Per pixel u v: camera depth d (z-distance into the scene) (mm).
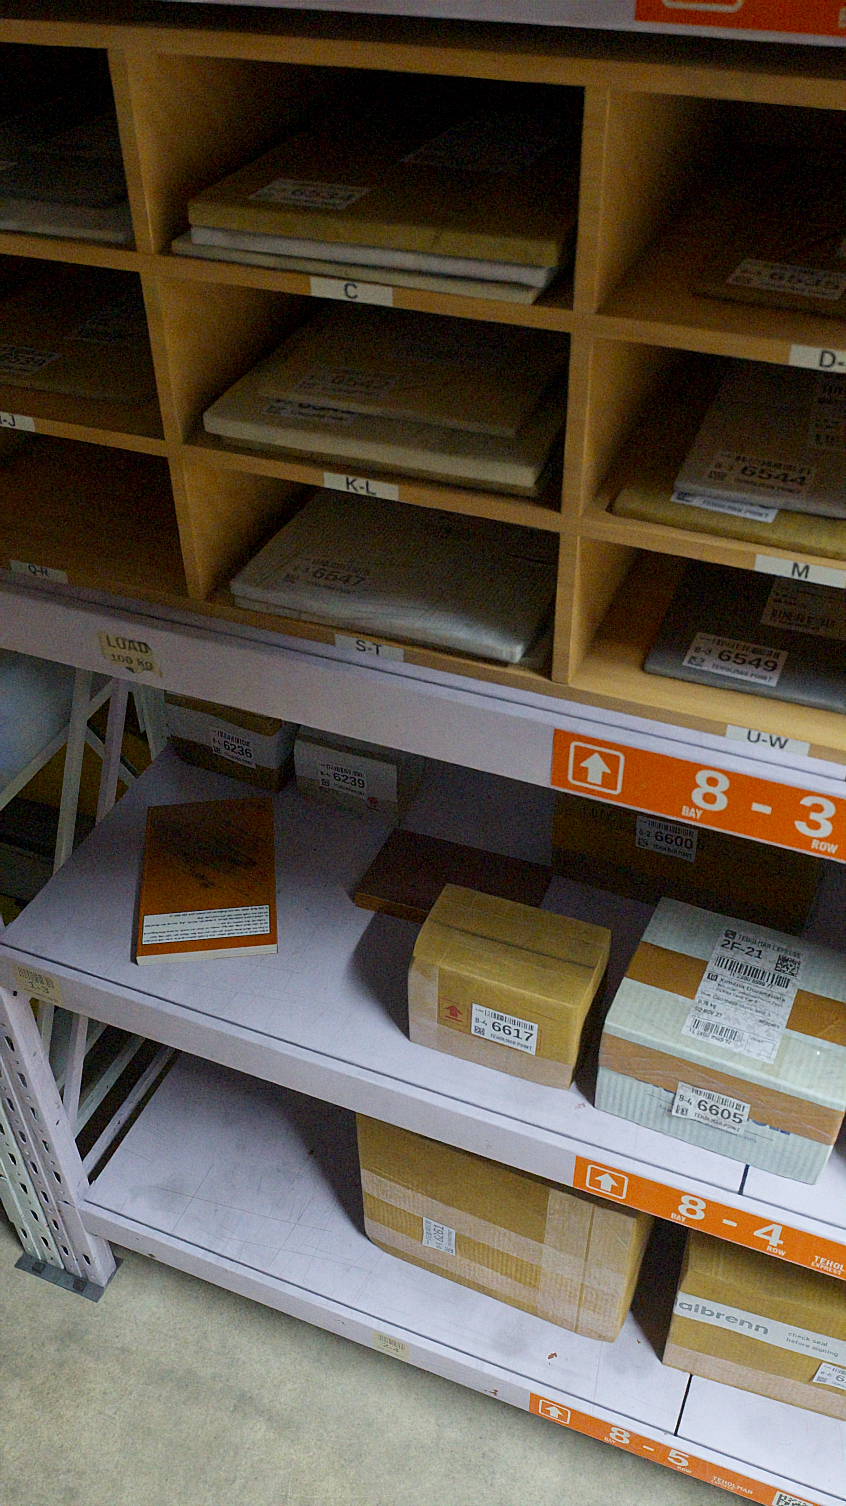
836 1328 1267
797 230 757
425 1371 1626
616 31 651
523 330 890
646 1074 1074
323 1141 1654
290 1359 1640
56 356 933
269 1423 1580
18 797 2145
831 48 618
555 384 836
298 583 898
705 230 778
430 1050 1185
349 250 715
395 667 874
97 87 1016
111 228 776
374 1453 1551
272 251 734
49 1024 1581
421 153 796
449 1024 1150
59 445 1106
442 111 875
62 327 976
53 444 1107
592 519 757
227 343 864
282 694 906
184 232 786
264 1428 1575
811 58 602
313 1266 1525
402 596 885
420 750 887
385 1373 1625
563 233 682
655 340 676
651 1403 1396
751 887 1240
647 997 1077
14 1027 1369
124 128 720
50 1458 1551
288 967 1263
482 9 587
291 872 1362
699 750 803
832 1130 1015
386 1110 1178
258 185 754
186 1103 1701
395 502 984
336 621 886
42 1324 1679
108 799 1491
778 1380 1364
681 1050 1038
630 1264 1325
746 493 748
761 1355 1342
